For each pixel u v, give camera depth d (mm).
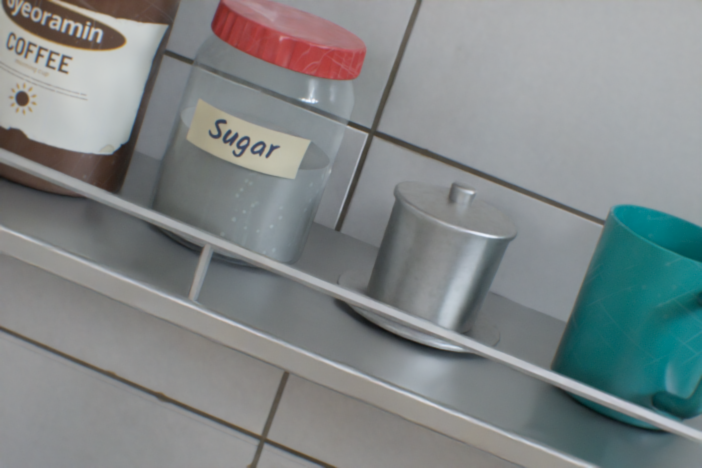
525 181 905
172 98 937
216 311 757
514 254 916
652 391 788
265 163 802
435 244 798
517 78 892
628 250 778
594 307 794
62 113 810
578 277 912
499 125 901
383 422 957
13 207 793
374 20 901
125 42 807
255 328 754
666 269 768
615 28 874
